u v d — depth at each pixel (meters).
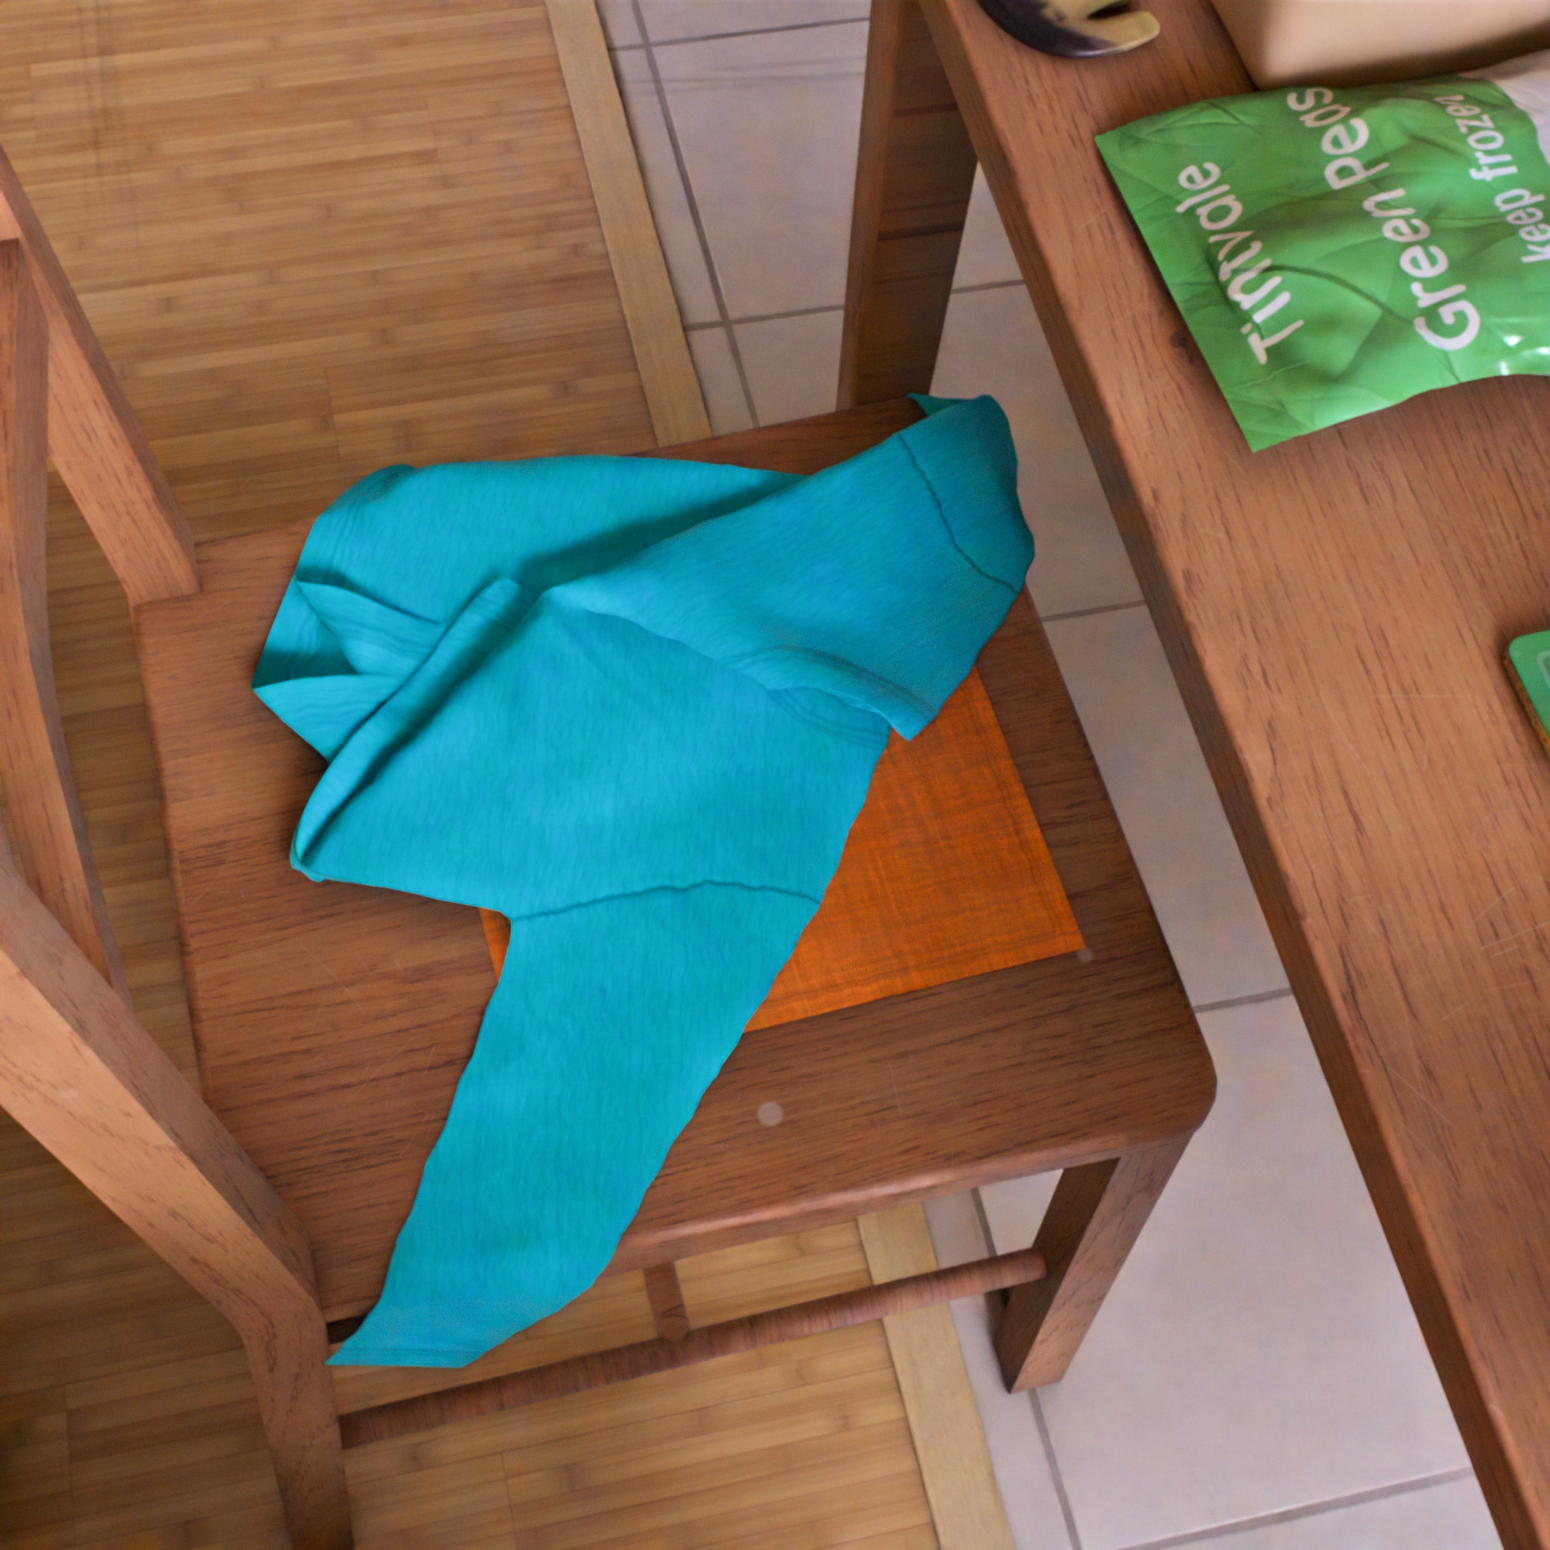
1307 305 0.760
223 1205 0.763
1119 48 0.857
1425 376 0.745
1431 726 0.712
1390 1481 1.330
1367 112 0.802
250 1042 0.950
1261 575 0.739
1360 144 0.798
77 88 1.863
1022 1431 1.333
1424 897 0.680
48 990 0.604
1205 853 1.544
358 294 1.764
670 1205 0.923
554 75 1.901
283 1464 1.078
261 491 1.660
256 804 1.009
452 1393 1.123
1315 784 0.698
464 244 1.797
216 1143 0.769
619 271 1.785
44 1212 1.371
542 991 0.965
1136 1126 0.951
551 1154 0.929
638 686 1.034
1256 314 0.770
